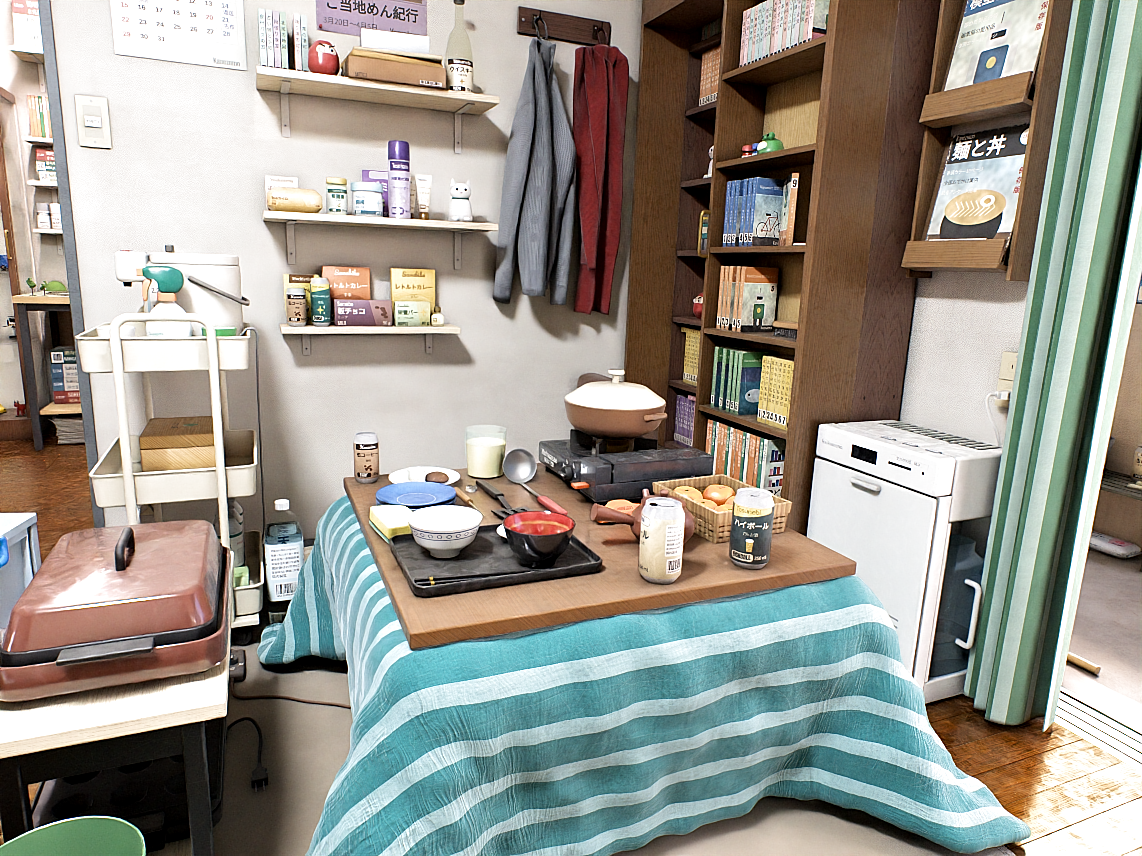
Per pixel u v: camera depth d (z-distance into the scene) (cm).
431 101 204.0
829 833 121.8
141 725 88.2
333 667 166.1
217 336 162.0
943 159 171.7
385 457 230.9
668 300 255.7
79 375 193.5
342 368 220.2
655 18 225.6
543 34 221.7
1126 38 124.6
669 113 241.4
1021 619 146.3
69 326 382.5
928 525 148.9
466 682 94.9
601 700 102.6
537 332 242.2
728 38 195.6
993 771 139.6
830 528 174.7
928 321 180.1
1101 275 132.7
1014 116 157.4
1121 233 134.2
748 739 115.6
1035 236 152.7
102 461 165.6
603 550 124.7
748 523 116.7
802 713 119.4
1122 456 271.2
